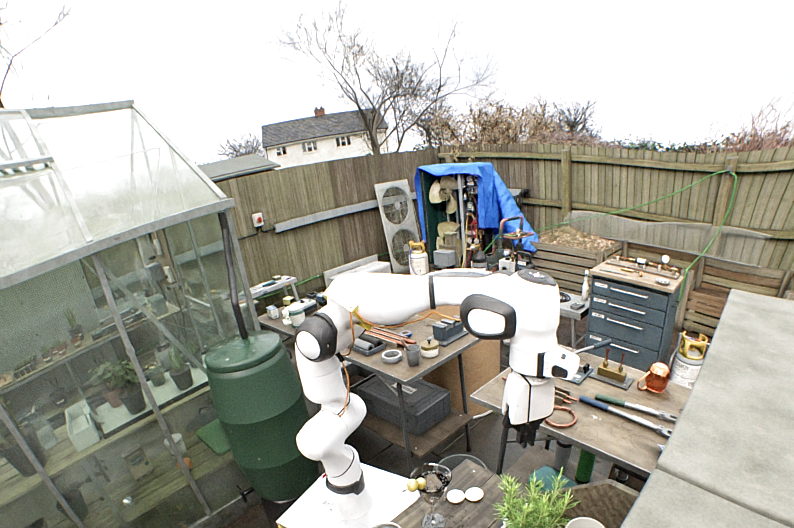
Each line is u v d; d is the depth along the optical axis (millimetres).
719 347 396
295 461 1860
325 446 1109
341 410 1146
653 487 252
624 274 2550
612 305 2666
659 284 2366
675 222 3870
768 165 3004
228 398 1631
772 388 317
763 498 220
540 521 784
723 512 220
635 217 4308
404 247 5967
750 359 366
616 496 852
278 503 2004
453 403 2790
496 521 1033
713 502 228
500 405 1458
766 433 269
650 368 1370
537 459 1992
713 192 3464
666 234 4103
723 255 3683
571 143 4665
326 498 1334
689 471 256
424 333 2198
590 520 854
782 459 243
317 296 2774
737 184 3265
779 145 3336
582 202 4754
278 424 1726
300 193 4803
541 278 644
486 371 2669
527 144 4874
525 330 679
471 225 4894
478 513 1065
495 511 1061
